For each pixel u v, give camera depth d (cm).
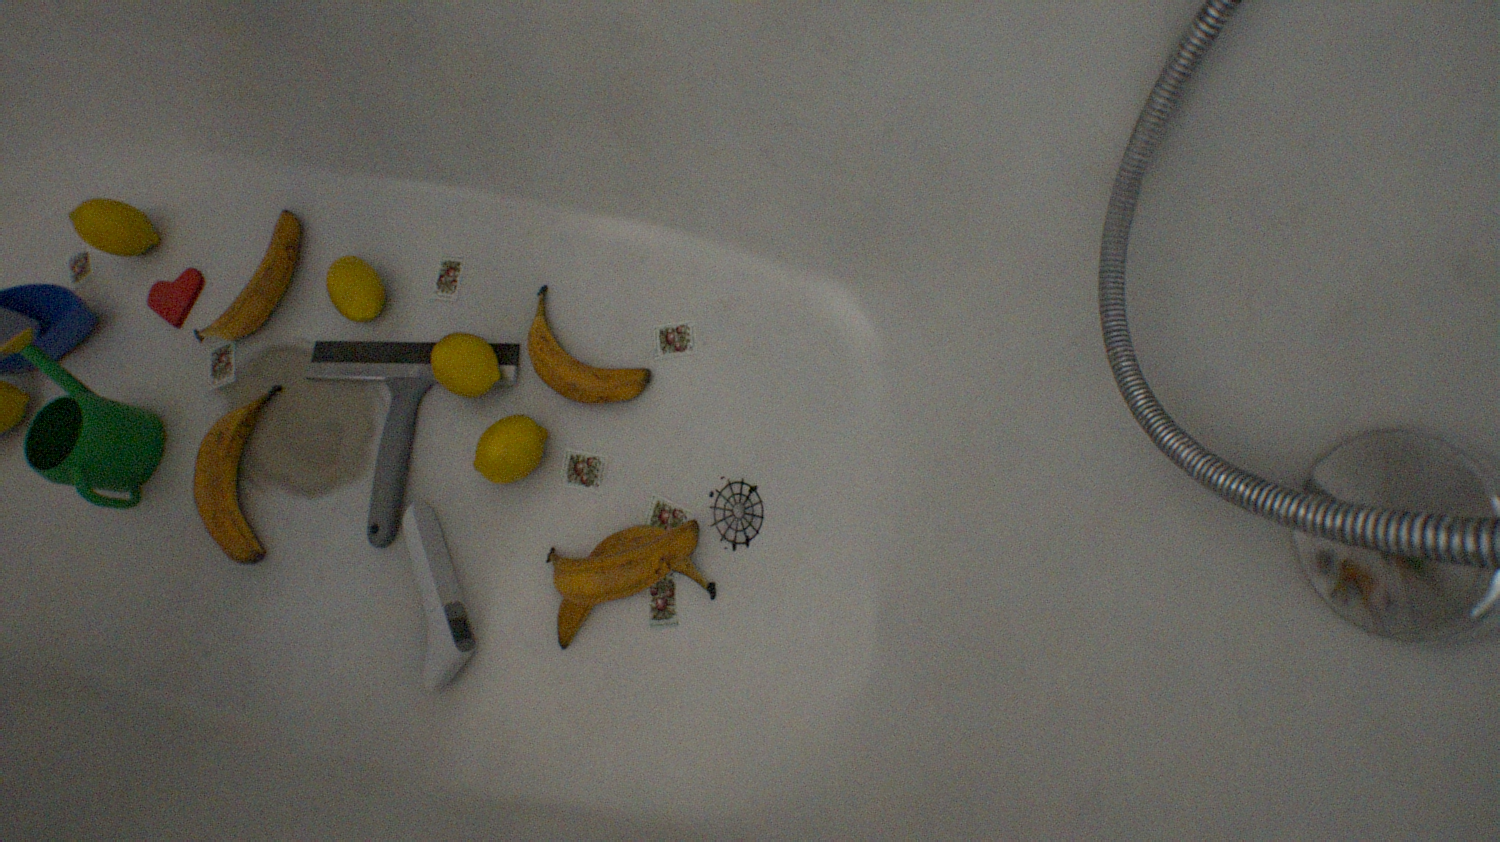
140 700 46.1
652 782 45.5
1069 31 30.4
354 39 47.4
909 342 51.0
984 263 43.1
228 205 61.2
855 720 45.4
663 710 47.5
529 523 52.0
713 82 44.2
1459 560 15.6
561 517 52.1
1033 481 37.6
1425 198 18.8
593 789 45.3
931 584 44.4
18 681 45.3
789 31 38.7
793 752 45.8
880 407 52.4
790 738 46.1
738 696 47.5
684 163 52.1
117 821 35.1
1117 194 29.4
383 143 57.3
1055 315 37.5
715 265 57.6
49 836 32.7
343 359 55.8
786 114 44.7
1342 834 18.5
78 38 52.5
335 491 53.0
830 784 43.8
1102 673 29.9
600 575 43.7
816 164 47.5
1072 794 29.8
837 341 55.0
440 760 45.9
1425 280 18.6
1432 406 18.0
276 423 54.7
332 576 50.8
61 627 49.2
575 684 48.2
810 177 48.8
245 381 55.9
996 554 39.4
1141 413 27.1
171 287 58.2
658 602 49.9
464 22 44.2
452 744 46.5
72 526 52.2
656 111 48.1
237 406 55.2
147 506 52.7
